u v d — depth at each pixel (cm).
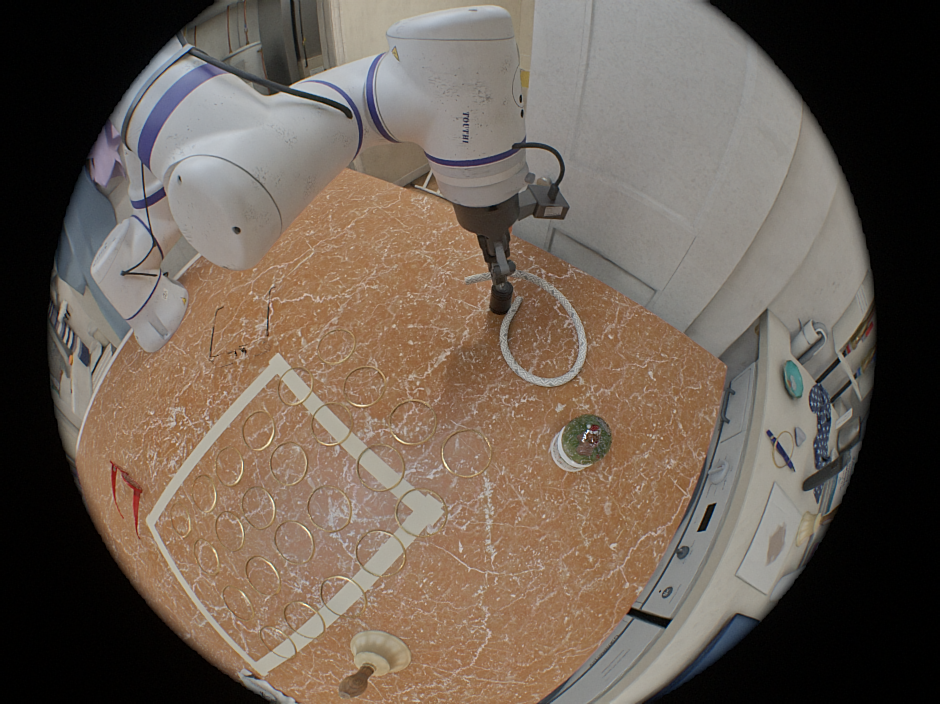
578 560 32.3
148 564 21.3
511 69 18.0
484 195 28.2
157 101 7.7
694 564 32.6
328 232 66.0
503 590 30.6
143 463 34.4
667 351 49.2
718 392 44.3
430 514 36.5
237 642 19.1
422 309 53.9
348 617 27.2
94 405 37.9
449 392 45.9
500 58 16.6
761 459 31.4
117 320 65.2
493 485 38.6
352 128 20.2
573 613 27.8
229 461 38.2
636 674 16.0
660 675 13.4
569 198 60.2
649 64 29.1
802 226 27.7
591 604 28.2
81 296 52.2
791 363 38.8
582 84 40.0
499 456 40.8
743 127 24.3
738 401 52.3
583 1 25.1
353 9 93.4
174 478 34.6
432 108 20.2
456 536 34.9
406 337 50.9
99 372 131.3
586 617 27.1
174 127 9.9
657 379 46.4
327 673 20.2
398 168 212.0
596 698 17.2
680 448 39.7
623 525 34.4
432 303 54.6
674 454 39.3
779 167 22.9
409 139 24.9
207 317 53.6
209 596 23.6
